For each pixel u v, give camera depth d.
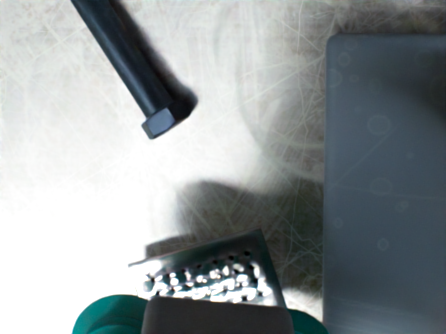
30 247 0.319
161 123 0.285
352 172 0.271
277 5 0.287
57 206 0.314
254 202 0.301
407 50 0.261
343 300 0.279
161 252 0.310
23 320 0.325
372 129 0.267
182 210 0.306
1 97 0.310
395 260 0.273
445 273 0.271
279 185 0.298
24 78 0.307
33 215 0.316
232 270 0.294
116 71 0.290
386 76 0.264
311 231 0.299
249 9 0.289
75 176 0.311
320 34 0.286
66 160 0.310
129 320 0.245
